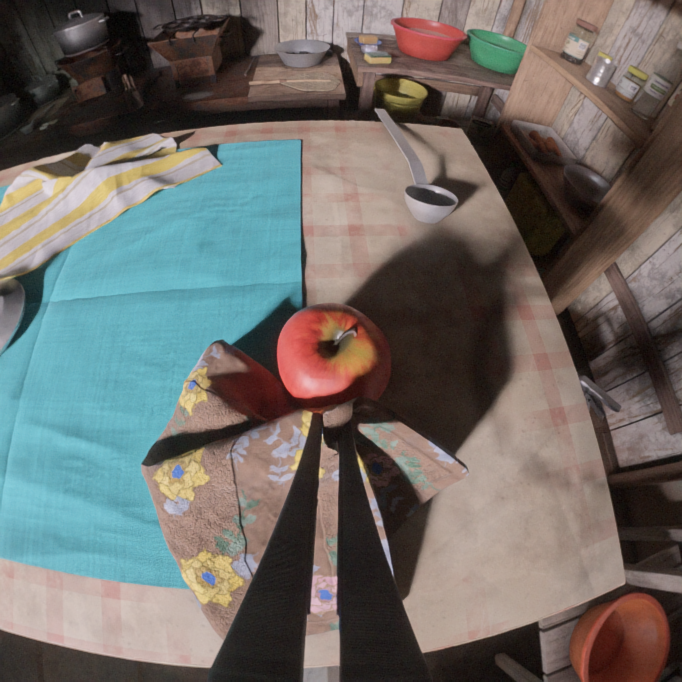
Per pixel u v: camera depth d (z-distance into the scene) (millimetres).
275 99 1162
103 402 203
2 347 204
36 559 149
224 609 143
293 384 174
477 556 177
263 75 1243
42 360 212
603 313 1107
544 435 215
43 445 184
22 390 199
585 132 1046
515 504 193
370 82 1154
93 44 921
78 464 182
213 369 194
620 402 1026
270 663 59
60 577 148
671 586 417
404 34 1084
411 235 291
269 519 163
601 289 1108
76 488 175
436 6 1222
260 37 1321
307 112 1529
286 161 330
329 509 167
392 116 1435
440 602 164
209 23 1003
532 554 177
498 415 220
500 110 1569
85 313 233
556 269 1032
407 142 339
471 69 1177
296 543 90
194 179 312
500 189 1438
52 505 167
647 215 783
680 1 458
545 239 1219
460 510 190
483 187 336
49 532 158
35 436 186
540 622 570
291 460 159
